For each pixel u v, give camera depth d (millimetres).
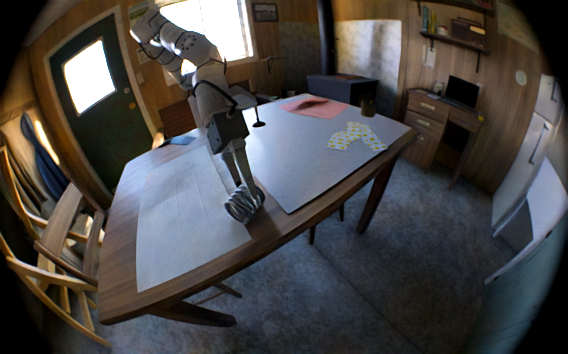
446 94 996
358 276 803
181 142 656
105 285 183
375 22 1257
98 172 1216
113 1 442
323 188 356
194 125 1638
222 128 254
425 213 1016
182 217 334
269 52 1762
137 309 166
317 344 551
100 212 449
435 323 435
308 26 1757
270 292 804
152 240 286
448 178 1232
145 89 1222
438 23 708
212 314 505
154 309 185
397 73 1436
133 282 206
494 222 630
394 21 1073
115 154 1298
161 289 205
